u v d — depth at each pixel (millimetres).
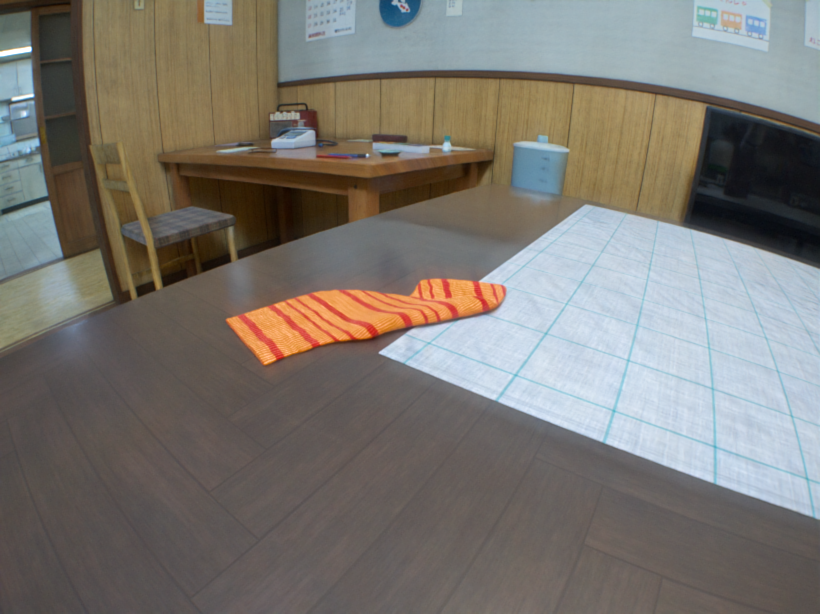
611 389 265
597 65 1289
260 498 182
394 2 1611
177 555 148
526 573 151
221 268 446
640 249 573
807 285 496
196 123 1896
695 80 1108
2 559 119
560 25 1295
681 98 1165
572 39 1296
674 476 194
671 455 207
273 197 2506
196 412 233
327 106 2086
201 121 1916
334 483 194
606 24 1200
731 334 340
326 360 291
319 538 165
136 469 187
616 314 370
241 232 2386
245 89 2059
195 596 133
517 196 883
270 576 146
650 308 385
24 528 138
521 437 227
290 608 135
